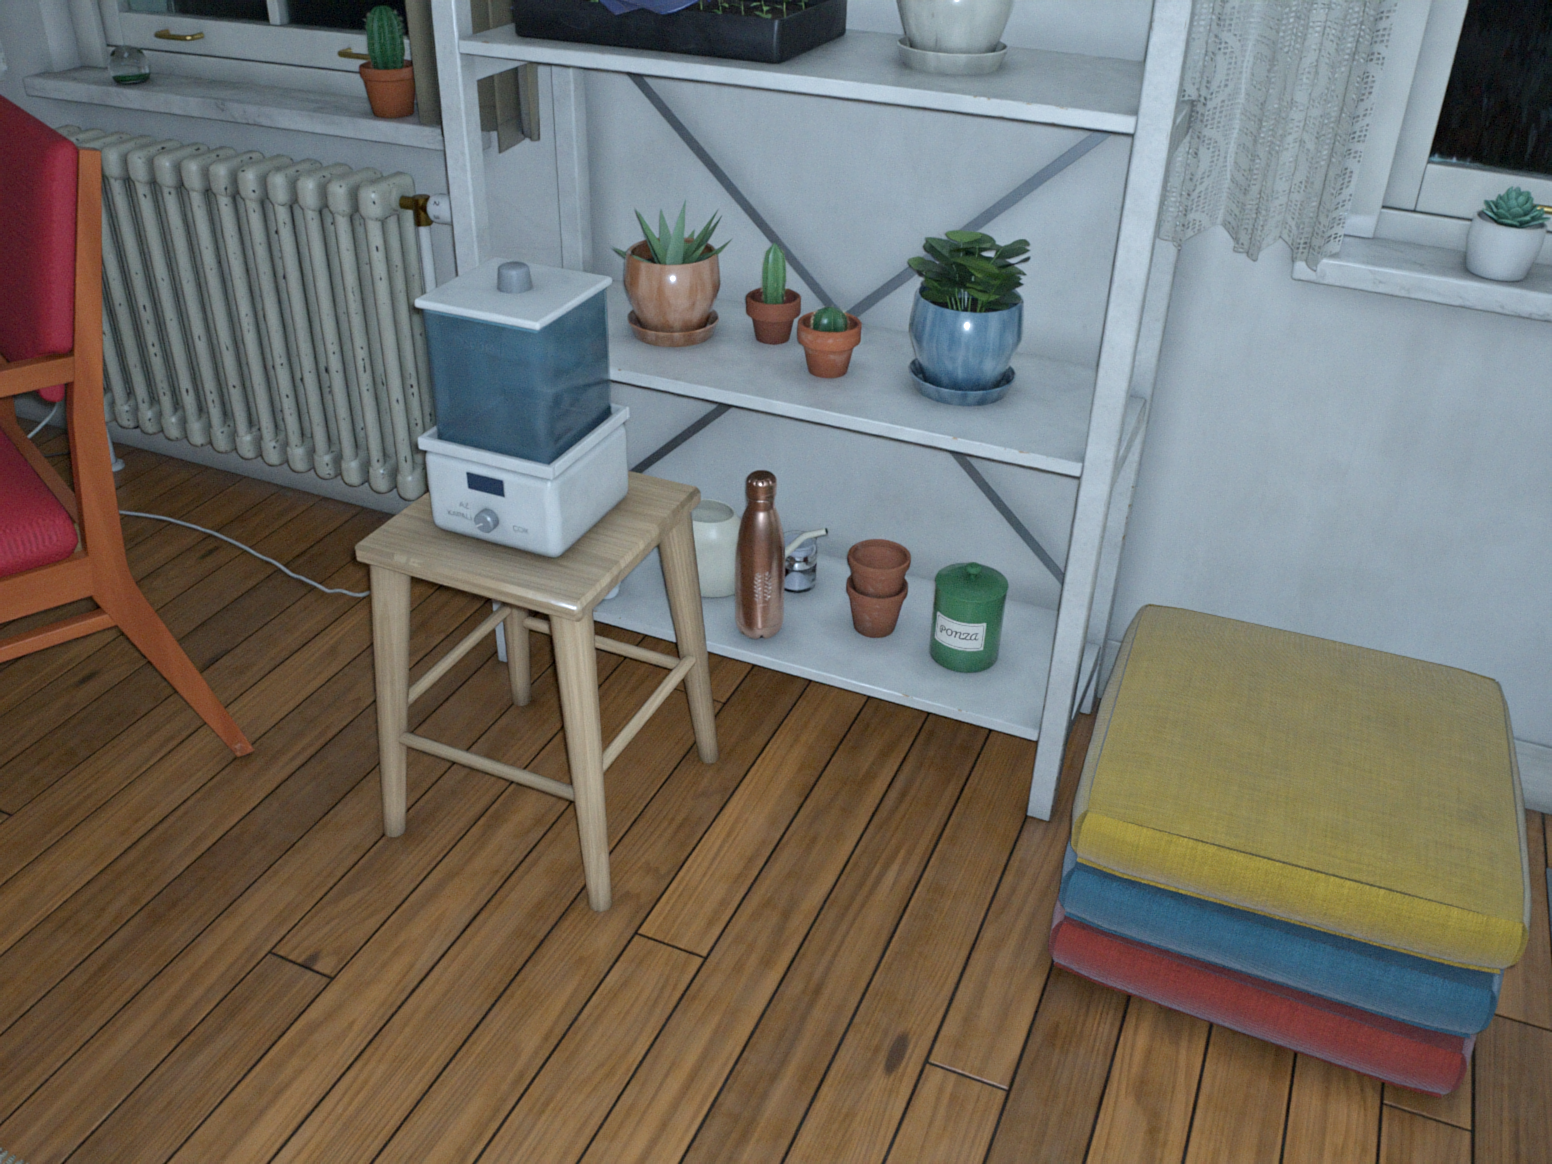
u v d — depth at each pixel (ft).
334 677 6.890
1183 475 6.129
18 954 5.275
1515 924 4.392
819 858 5.867
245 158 7.071
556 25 5.276
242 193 6.931
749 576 6.182
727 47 5.041
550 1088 4.833
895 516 6.867
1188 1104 4.826
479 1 5.956
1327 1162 4.625
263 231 7.065
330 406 7.639
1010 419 5.479
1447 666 5.628
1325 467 5.841
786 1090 4.851
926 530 6.833
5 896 5.537
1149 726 5.202
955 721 6.702
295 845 5.850
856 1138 4.687
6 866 5.684
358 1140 4.625
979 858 5.885
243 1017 5.056
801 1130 4.710
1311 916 4.612
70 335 5.080
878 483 6.811
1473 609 5.878
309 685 6.828
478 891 5.650
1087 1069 4.951
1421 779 4.950
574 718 5.129
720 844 5.925
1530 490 5.530
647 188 6.512
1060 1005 5.204
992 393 5.549
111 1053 4.893
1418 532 5.812
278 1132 4.640
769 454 6.991
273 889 5.624
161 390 7.961
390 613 5.302
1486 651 5.947
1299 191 5.332
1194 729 5.181
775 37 4.950
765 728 6.623
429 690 6.818
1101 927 5.102
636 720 5.600
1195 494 6.150
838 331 5.702
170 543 7.973
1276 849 4.653
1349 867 4.582
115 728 6.496
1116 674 5.555
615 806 6.119
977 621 6.050
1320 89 4.771
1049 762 5.919
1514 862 4.620
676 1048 4.997
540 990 5.212
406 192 6.780
